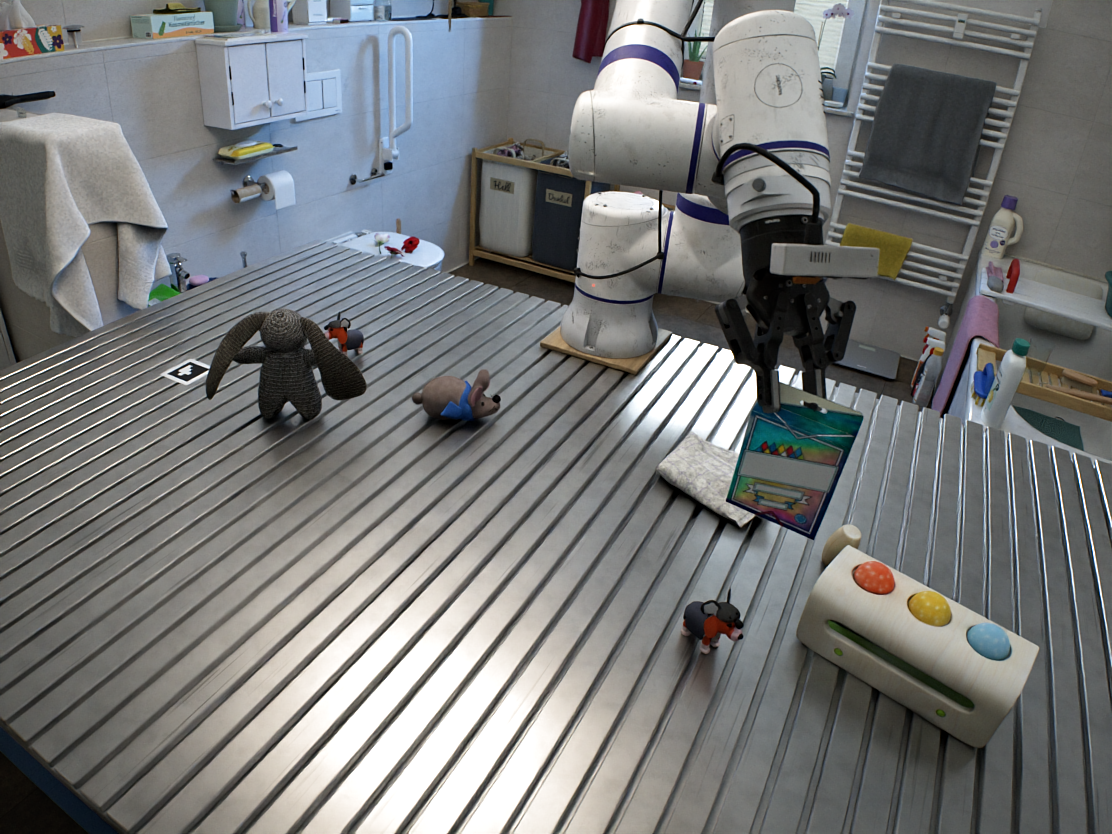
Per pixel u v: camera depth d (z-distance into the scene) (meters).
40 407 1.196
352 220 3.085
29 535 0.935
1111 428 2.425
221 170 2.432
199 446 1.135
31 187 1.471
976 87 2.640
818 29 3.116
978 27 2.627
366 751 0.729
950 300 3.057
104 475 1.056
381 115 3.025
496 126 3.788
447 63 3.279
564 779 0.705
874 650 0.830
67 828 1.296
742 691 0.807
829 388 1.428
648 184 0.813
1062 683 0.824
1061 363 2.761
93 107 1.967
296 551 0.954
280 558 0.941
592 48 3.374
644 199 1.407
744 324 0.651
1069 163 2.661
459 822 0.669
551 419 1.270
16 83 1.755
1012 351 1.622
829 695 0.806
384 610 0.879
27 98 1.749
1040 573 1.012
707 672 0.828
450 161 3.546
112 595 0.861
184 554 0.934
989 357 1.978
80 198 1.477
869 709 0.805
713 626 0.819
